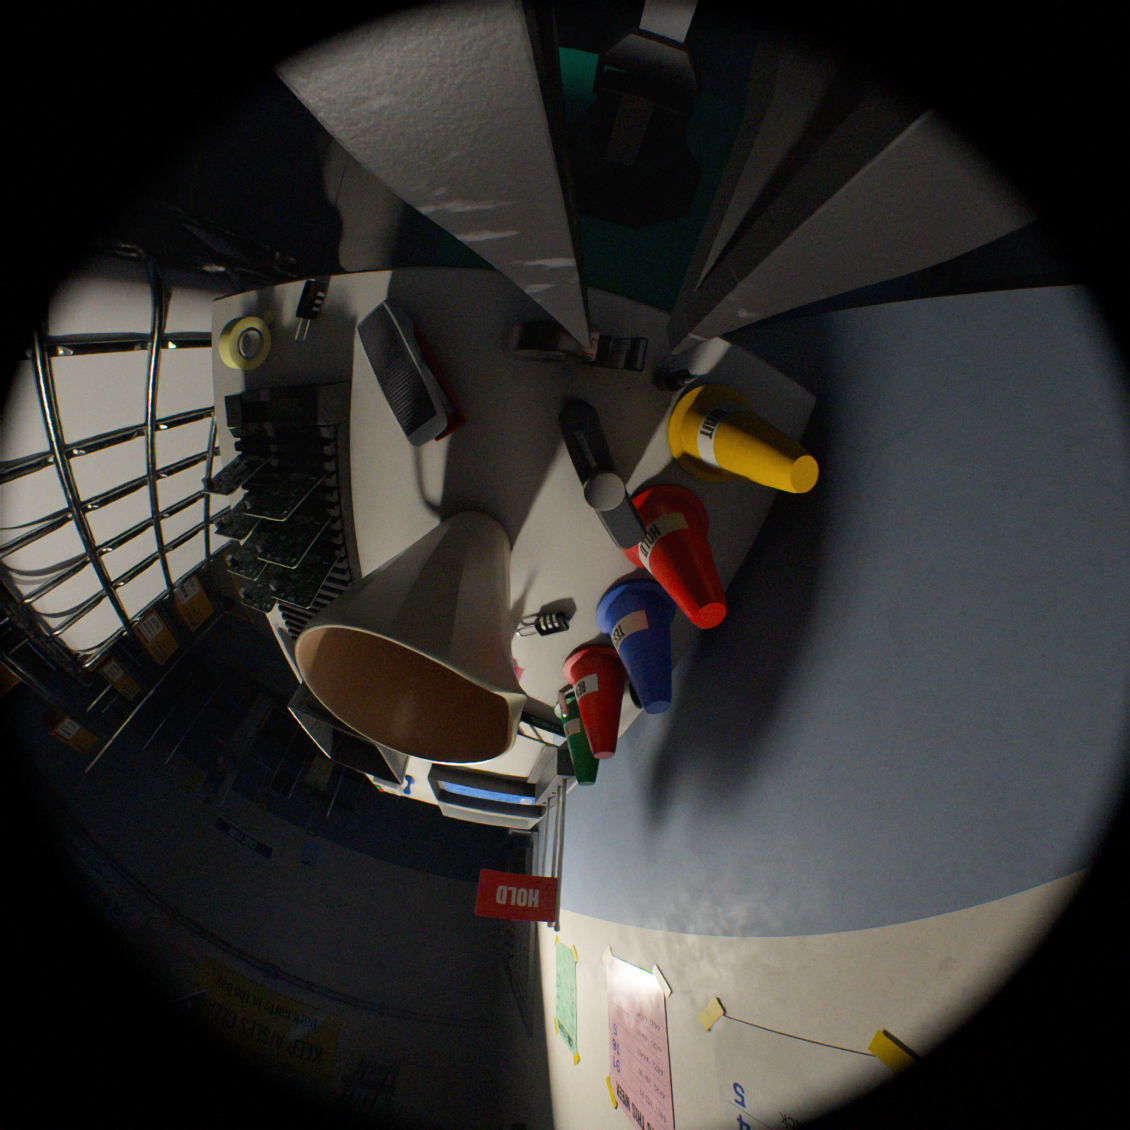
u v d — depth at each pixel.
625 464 0.260
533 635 0.373
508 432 0.243
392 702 0.195
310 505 0.238
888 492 0.154
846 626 0.184
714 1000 0.097
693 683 0.394
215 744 1.790
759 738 0.245
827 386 0.213
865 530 0.177
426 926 1.482
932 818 0.065
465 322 0.185
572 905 0.486
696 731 0.352
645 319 0.187
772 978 0.080
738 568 0.322
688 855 0.260
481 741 0.184
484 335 0.193
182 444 0.344
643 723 0.503
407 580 0.145
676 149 0.115
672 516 0.244
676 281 0.275
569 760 0.509
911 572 0.131
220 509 0.639
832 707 0.176
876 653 0.150
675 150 0.116
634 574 0.325
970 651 0.079
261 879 1.076
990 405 0.061
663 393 0.223
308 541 0.226
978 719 0.063
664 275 0.271
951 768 0.068
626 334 0.195
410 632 0.115
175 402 0.261
